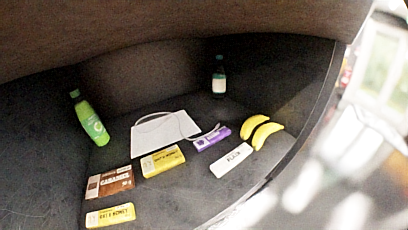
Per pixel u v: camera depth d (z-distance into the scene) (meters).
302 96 0.245
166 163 0.247
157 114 0.471
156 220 0.158
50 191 0.088
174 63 0.520
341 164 0.489
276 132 0.331
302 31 0.154
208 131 0.362
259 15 0.130
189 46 0.509
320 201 0.367
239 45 0.375
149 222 0.153
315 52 0.170
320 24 0.085
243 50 0.370
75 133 0.235
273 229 0.345
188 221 0.159
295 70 0.238
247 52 0.359
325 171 0.502
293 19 0.108
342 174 0.427
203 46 0.543
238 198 0.188
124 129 0.396
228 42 0.415
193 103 0.532
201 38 0.513
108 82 0.399
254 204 0.473
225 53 0.459
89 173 0.226
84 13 0.050
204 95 0.604
